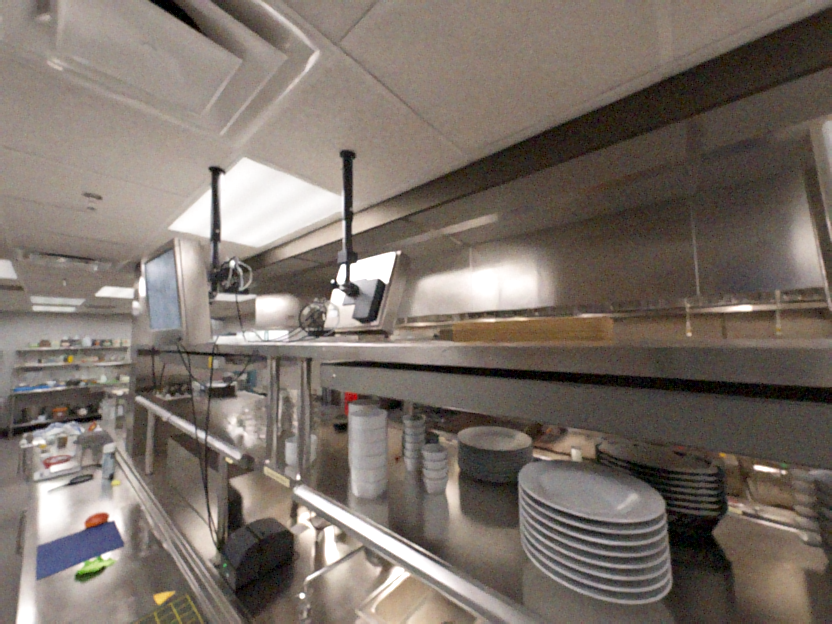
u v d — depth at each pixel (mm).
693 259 1333
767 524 707
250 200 1593
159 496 1969
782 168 1149
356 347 795
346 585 1232
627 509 540
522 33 741
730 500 1803
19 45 733
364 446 829
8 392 6817
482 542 651
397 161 1262
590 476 636
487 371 671
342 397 4000
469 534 678
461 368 742
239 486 1565
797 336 2251
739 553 615
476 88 900
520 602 506
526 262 1796
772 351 341
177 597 1258
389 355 717
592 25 727
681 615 482
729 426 381
